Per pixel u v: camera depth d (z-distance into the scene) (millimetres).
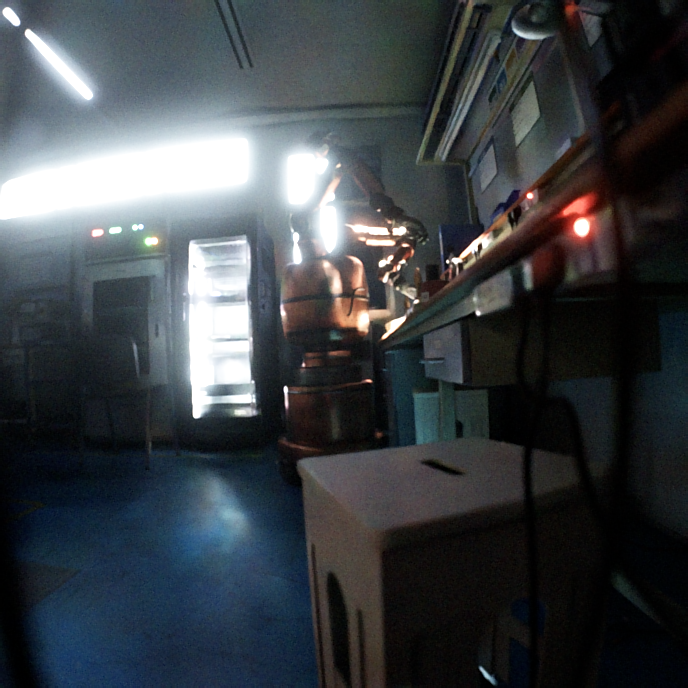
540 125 1818
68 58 2612
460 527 363
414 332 1346
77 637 750
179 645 771
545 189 1157
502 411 2688
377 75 3405
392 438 2405
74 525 1437
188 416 2947
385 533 343
